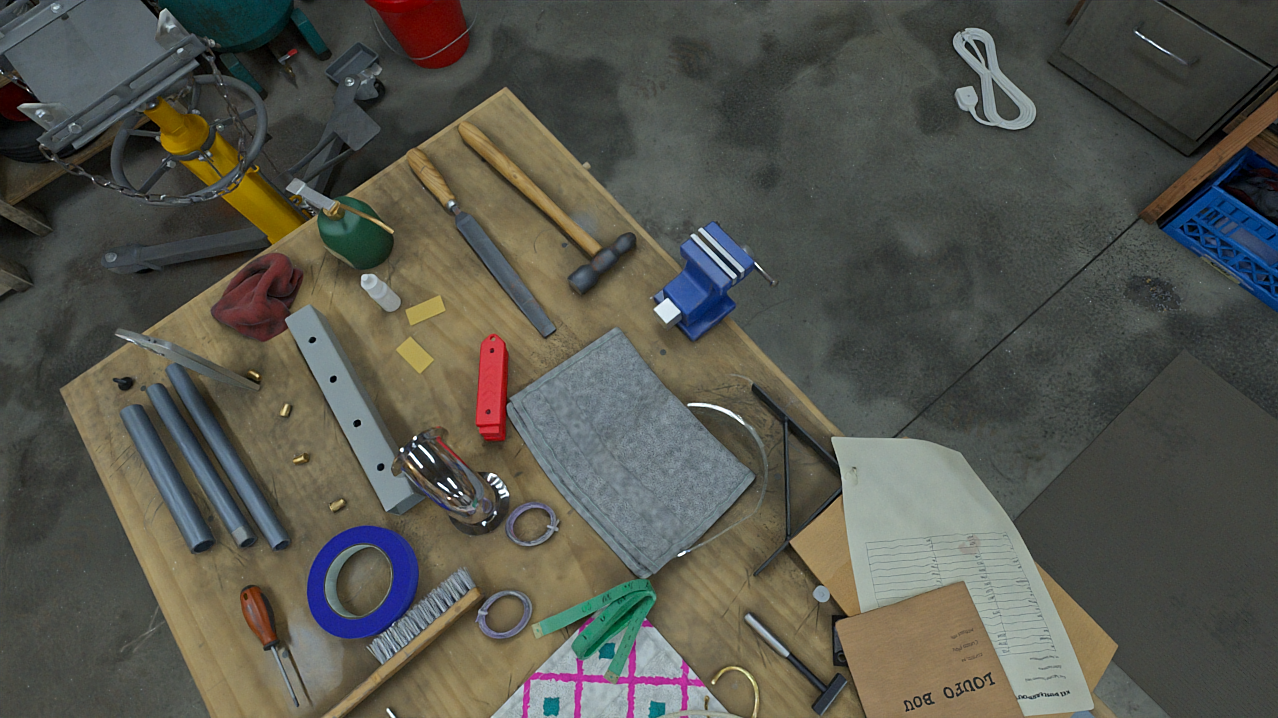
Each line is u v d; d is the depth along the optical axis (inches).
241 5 73.96
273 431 33.68
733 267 30.88
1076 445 60.30
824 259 69.17
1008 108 73.90
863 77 77.13
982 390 62.83
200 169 57.29
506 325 34.70
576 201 37.10
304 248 37.53
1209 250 64.67
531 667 28.70
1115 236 67.31
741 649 28.25
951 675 26.83
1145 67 66.63
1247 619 54.15
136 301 74.61
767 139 75.16
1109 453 59.71
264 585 30.94
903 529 29.10
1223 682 52.73
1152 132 71.25
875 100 75.82
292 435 33.51
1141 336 63.38
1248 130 54.68
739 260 30.83
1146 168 69.76
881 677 26.96
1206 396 60.78
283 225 66.88
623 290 34.85
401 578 29.58
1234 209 60.01
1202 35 60.85
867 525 29.04
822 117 75.61
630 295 34.71
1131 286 65.18
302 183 33.73
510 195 37.62
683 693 27.69
